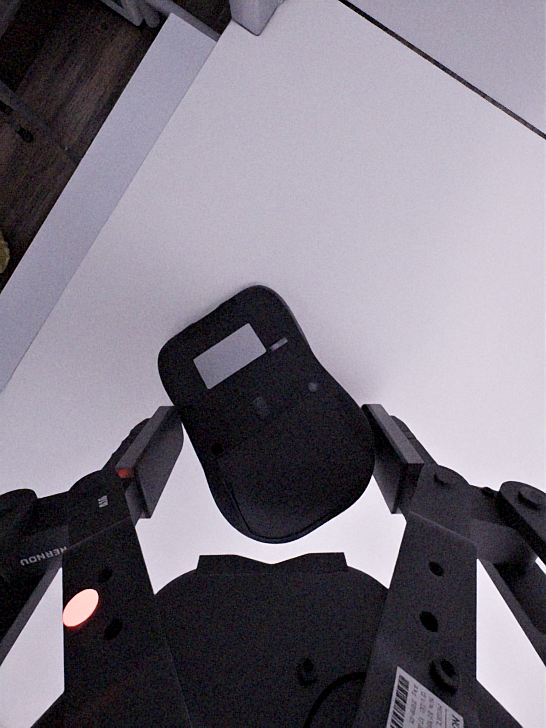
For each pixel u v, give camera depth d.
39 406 0.145
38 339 0.144
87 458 0.146
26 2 0.901
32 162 1.012
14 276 0.146
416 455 0.082
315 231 0.139
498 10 0.110
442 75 0.136
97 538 0.052
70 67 0.997
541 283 0.139
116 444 0.145
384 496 0.092
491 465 0.142
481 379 0.141
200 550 0.146
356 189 0.138
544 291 0.139
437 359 0.141
